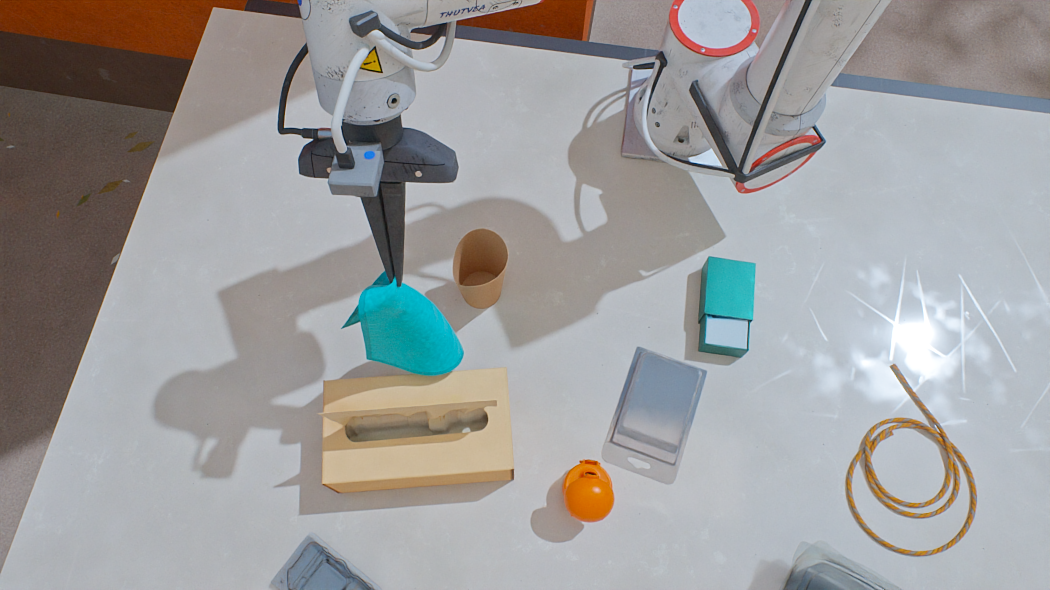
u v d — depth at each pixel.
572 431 1.012
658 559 0.955
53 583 0.946
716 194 1.139
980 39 2.099
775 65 0.838
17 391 1.749
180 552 0.959
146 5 1.616
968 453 1.002
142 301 1.078
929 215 1.126
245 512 0.976
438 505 0.979
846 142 1.171
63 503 0.980
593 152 1.165
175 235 1.115
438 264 1.098
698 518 0.973
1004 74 2.058
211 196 1.138
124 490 0.986
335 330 1.063
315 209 1.130
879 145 1.169
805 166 1.156
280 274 1.093
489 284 0.968
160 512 0.976
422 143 0.644
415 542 0.962
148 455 1.002
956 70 2.063
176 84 1.885
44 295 1.833
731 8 0.985
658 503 0.979
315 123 1.183
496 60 1.226
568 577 0.948
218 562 0.954
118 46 1.776
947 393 1.031
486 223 1.122
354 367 1.044
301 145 1.169
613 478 0.991
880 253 1.104
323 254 1.104
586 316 1.070
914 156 1.162
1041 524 0.970
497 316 1.070
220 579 0.947
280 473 0.993
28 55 1.882
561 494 0.983
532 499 0.981
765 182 1.004
